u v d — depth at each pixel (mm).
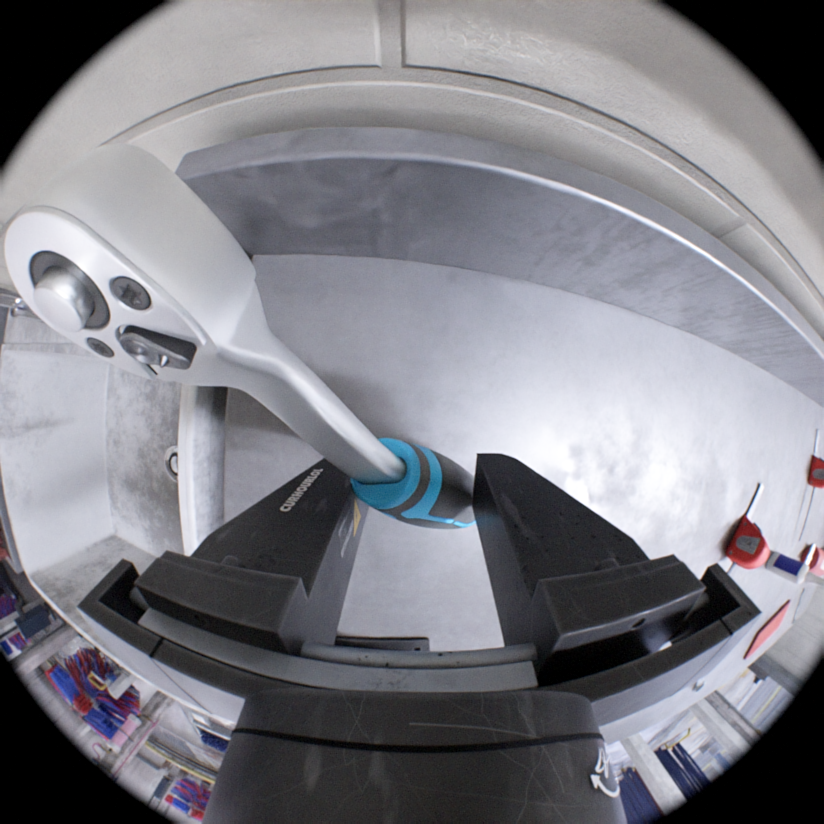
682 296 141
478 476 111
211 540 63
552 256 149
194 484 214
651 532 200
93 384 480
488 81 72
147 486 537
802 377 157
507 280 192
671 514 200
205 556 57
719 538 203
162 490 538
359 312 191
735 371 198
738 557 180
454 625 198
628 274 142
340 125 106
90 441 479
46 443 335
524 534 69
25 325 198
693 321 169
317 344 191
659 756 628
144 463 536
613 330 194
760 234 82
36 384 300
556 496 85
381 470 82
